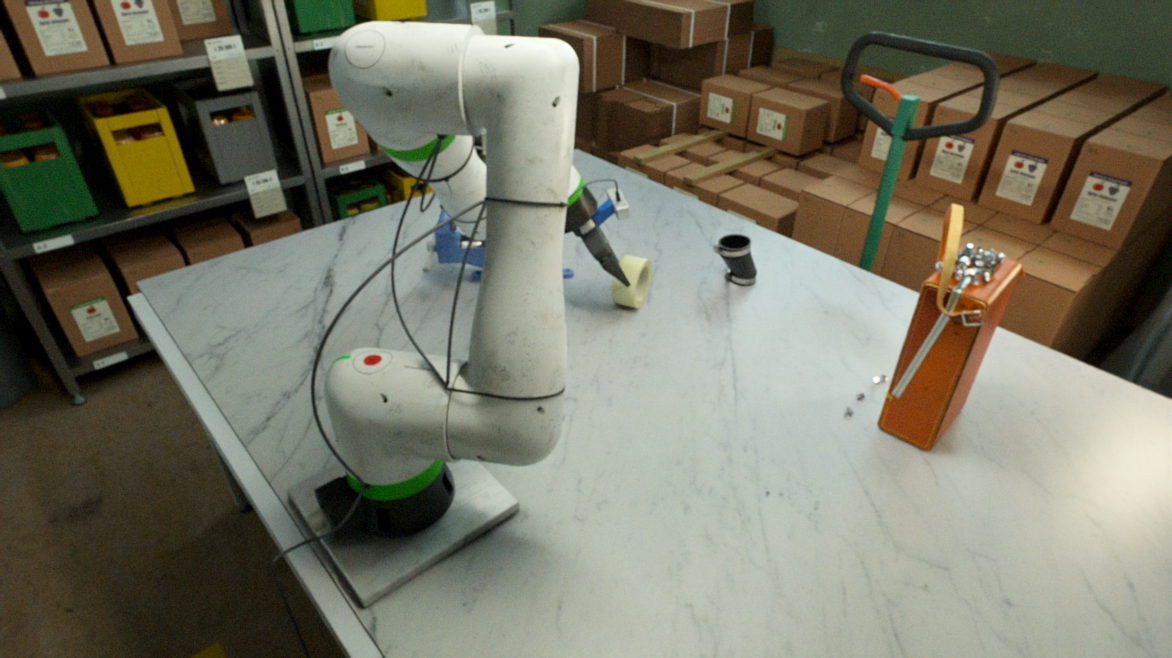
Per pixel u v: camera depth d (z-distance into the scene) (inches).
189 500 79.04
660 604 35.78
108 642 64.96
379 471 35.78
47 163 80.96
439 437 33.52
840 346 54.43
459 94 30.58
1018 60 101.21
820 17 125.84
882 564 37.89
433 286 61.31
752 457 44.45
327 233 69.47
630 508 40.95
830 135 113.22
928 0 111.13
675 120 123.56
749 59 129.53
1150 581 37.14
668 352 53.60
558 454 44.53
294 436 45.68
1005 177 80.65
